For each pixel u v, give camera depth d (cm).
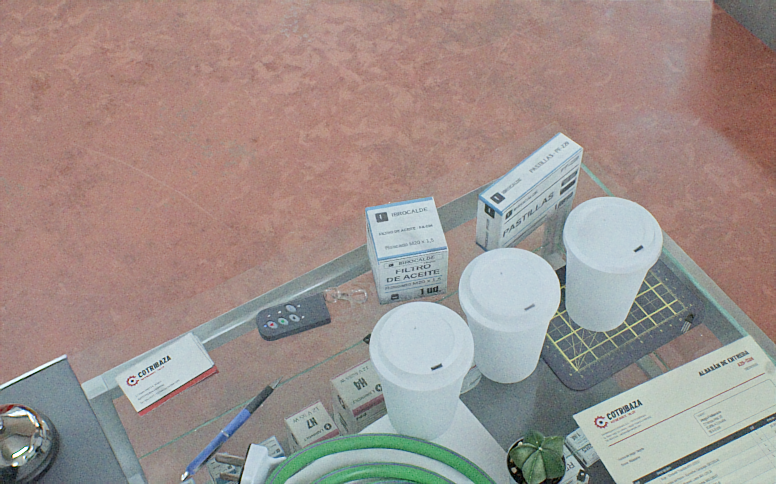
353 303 112.9
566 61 272.8
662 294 113.0
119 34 282.6
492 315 96.9
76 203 247.3
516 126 259.3
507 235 114.3
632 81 267.9
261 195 247.6
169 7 288.8
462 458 100.7
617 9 284.5
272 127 260.8
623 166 250.7
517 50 275.6
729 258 233.8
